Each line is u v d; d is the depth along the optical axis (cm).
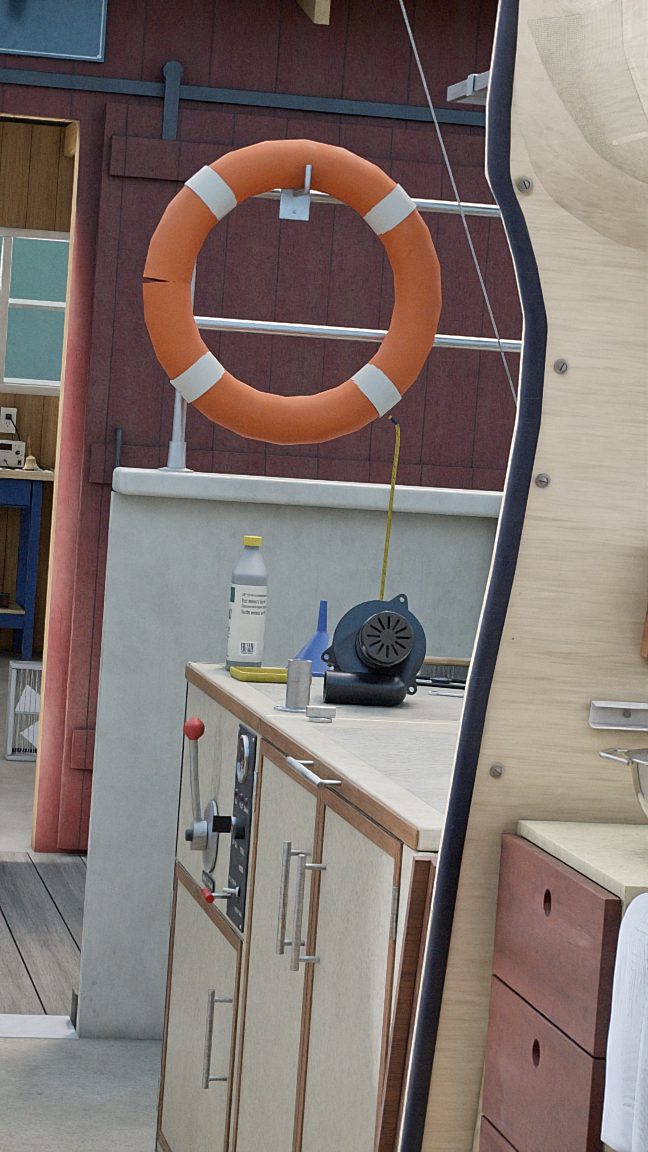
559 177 277.3
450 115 802.8
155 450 788.4
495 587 289.0
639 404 286.4
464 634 585.0
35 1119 509.4
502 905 294.7
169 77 782.6
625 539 290.3
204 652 574.8
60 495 791.2
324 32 795.8
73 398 789.9
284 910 373.2
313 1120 362.3
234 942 424.7
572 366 284.0
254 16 791.7
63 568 792.9
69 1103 522.3
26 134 1366.1
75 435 790.8
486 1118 297.0
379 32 798.8
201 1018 452.1
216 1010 438.7
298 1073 372.0
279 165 555.2
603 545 290.1
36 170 1368.3
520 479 286.0
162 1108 486.4
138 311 786.4
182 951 474.9
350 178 558.1
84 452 786.4
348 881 349.8
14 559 1380.3
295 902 363.0
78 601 789.2
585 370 284.3
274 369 794.9
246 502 574.2
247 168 554.0
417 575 582.2
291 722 406.6
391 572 581.1
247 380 793.7
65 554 792.7
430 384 803.9
